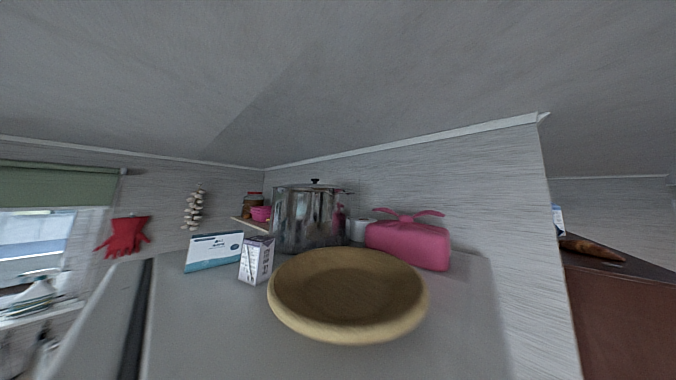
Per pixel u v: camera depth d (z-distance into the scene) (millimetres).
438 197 600
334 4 208
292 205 460
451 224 561
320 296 259
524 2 201
